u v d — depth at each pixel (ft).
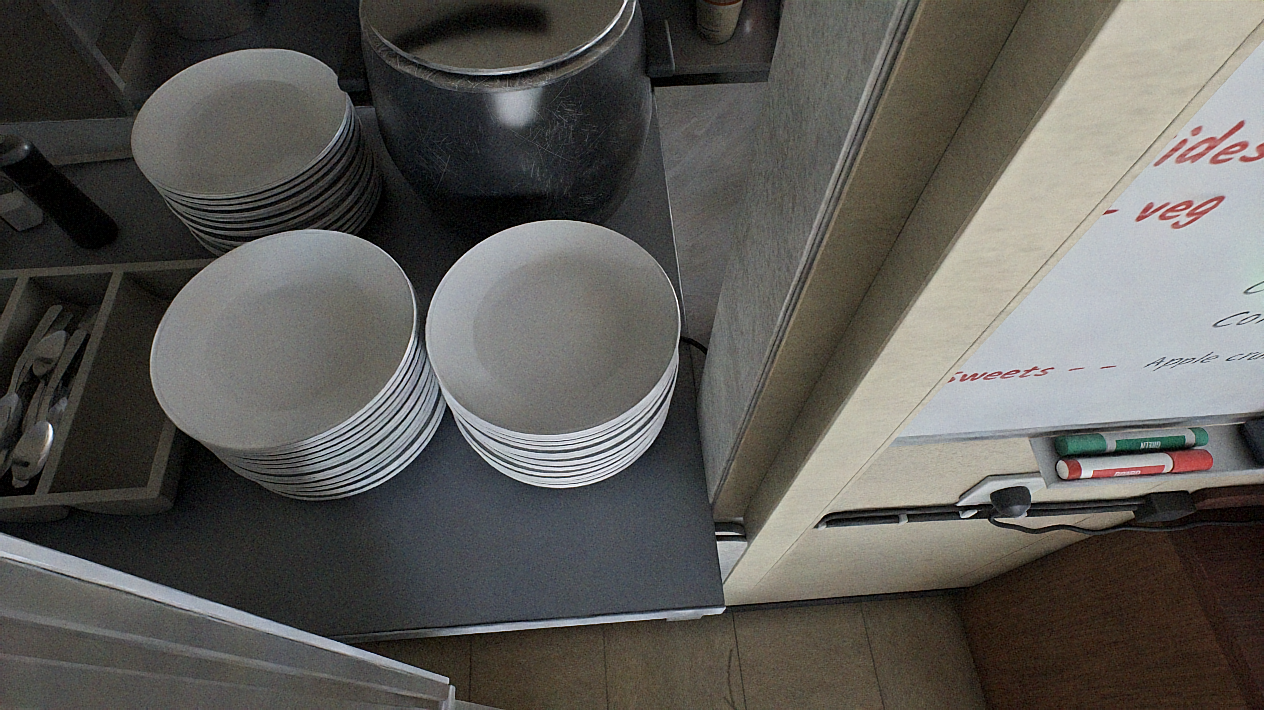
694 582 2.393
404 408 2.281
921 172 1.019
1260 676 2.827
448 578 2.395
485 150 2.358
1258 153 1.065
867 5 0.878
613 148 2.565
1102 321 1.509
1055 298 1.406
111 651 0.820
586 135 2.426
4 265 3.034
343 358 2.239
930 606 5.232
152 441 2.621
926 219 1.054
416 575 2.399
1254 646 2.883
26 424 2.435
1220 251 1.299
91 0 6.831
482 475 2.577
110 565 2.409
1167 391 1.895
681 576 2.403
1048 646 4.160
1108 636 3.648
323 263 2.403
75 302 2.846
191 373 2.184
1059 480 2.036
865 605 5.232
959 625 5.167
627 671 4.998
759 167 1.478
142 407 2.661
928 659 5.051
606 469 2.401
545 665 5.014
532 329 2.297
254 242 2.404
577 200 2.638
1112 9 0.503
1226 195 1.151
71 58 8.209
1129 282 1.373
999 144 0.856
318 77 2.889
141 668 0.870
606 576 2.401
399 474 2.577
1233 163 1.081
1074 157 0.632
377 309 2.315
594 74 2.296
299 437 2.051
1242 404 2.029
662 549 2.448
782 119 1.285
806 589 4.604
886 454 2.307
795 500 1.554
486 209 2.587
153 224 3.151
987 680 4.872
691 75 8.133
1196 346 1.657
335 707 1.384
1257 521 3.119
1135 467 1.999
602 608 2.350
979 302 0.848
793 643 5.098
